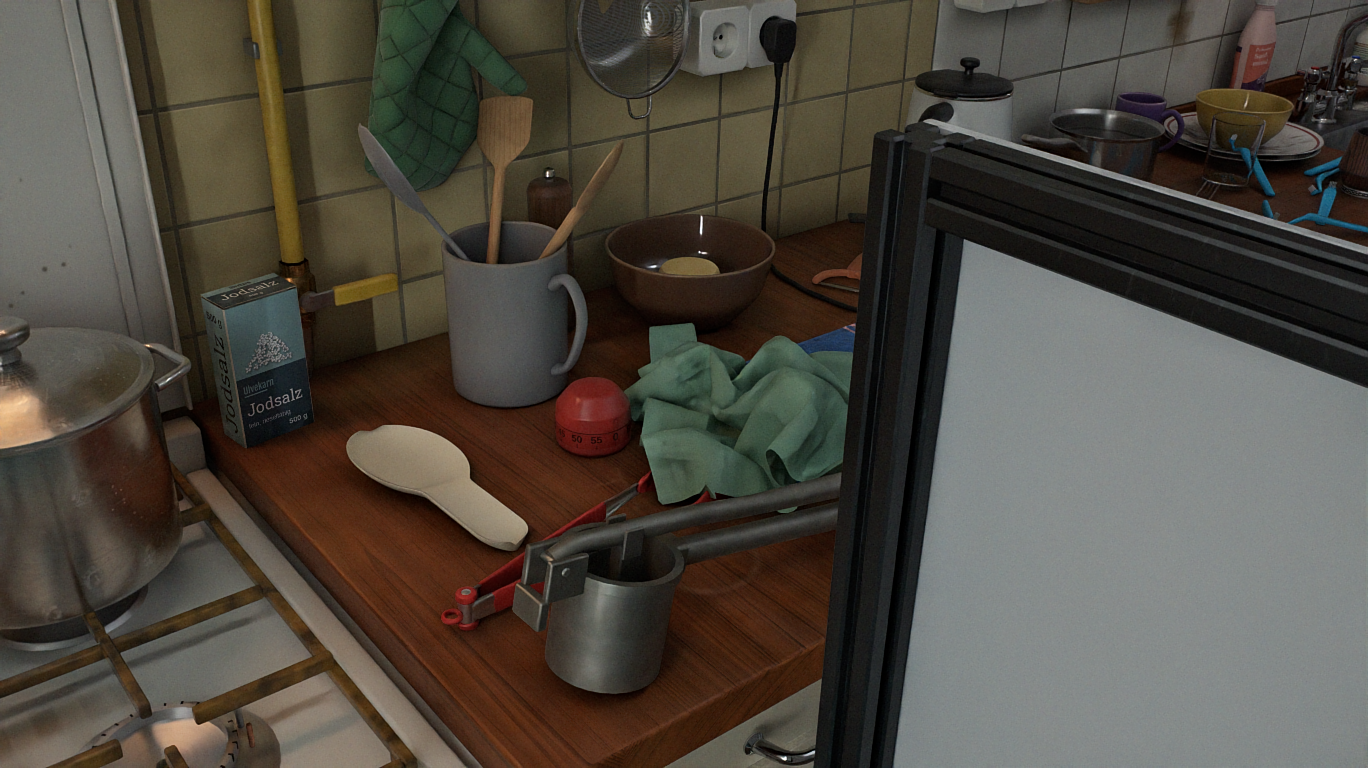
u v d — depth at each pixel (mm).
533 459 1130
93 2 998
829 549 1016
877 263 513
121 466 906
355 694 873
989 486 541
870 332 528
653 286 1313
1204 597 472
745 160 1552
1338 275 372
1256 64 2137
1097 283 434
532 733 823
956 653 587
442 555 997
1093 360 481
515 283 1149
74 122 1022
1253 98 2060
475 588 921
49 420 863
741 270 1312
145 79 1070
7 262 1029
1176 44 2068
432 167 1232
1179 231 405
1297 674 451
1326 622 436
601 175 1114
